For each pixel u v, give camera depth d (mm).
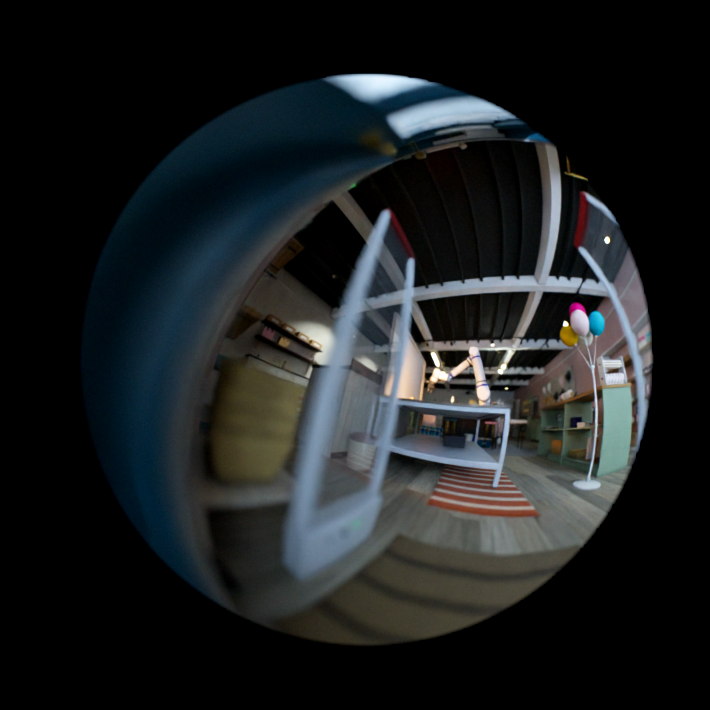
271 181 76
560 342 2296
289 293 3114
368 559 255
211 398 1342
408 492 829
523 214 769
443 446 1662
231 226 66
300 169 96
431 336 4464
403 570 198
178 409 64
